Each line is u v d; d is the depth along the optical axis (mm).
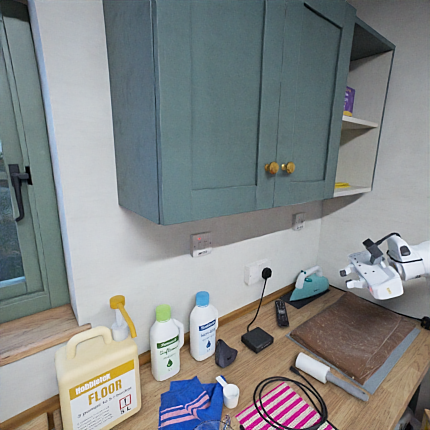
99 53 663
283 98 695
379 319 1142
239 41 580
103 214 747
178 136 523
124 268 819
